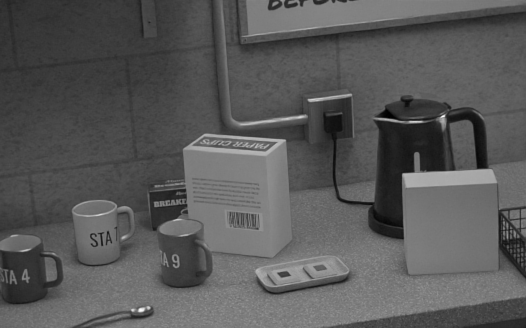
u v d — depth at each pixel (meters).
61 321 2.423
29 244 2.540
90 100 2.793
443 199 2.463
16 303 2.503
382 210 2.685
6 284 2.494
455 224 2.477
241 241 2.631
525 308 2.409
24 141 2.791
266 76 2.851
